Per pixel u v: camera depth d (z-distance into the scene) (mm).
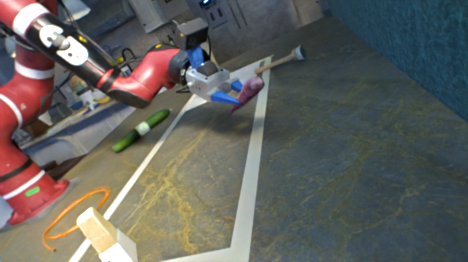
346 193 396
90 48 699
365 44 875
